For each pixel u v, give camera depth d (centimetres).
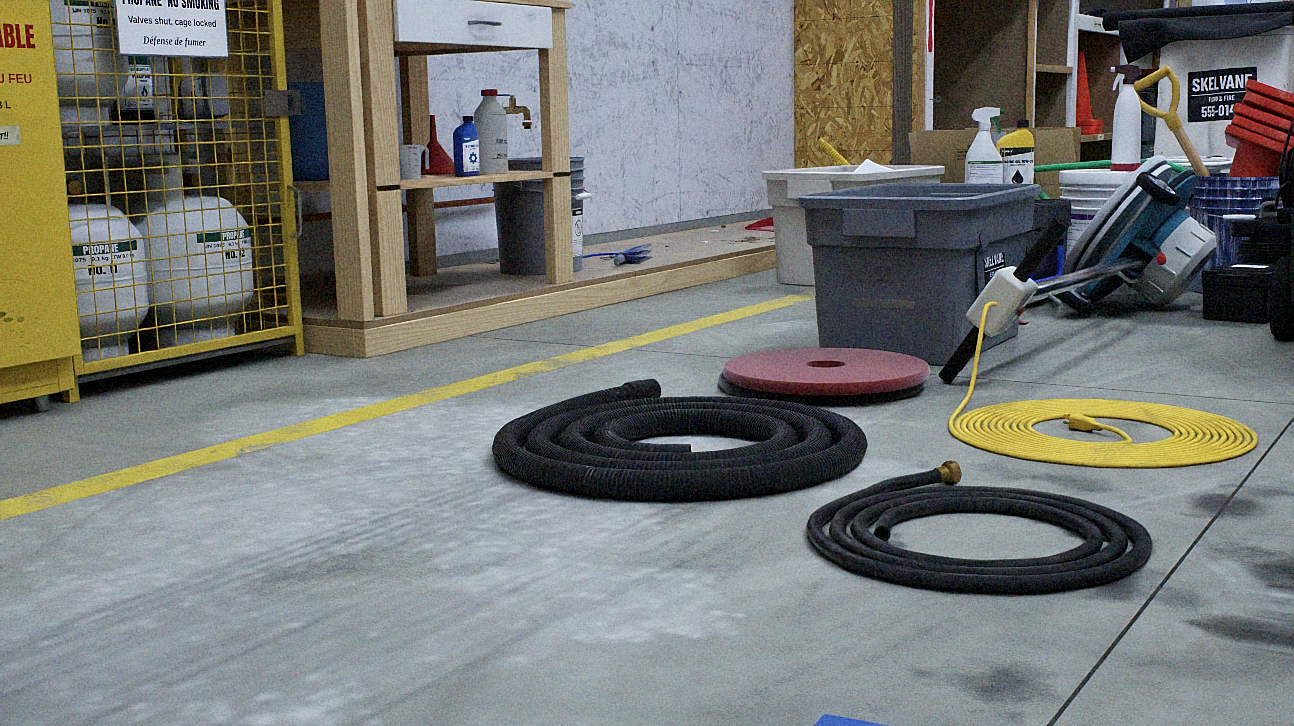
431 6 352.9
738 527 195.2
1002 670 143.3
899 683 140.6
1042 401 270.4
